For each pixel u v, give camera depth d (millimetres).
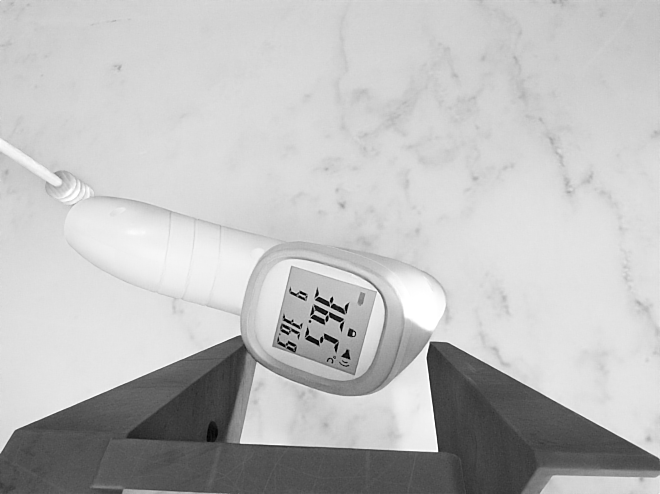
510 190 315
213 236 167
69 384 290
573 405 273
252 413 280
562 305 291
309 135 335
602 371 278
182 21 371
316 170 326
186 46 364
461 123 332
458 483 62
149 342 296
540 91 337
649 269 295
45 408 286
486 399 95
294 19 367
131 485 62
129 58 363
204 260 163
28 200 330
